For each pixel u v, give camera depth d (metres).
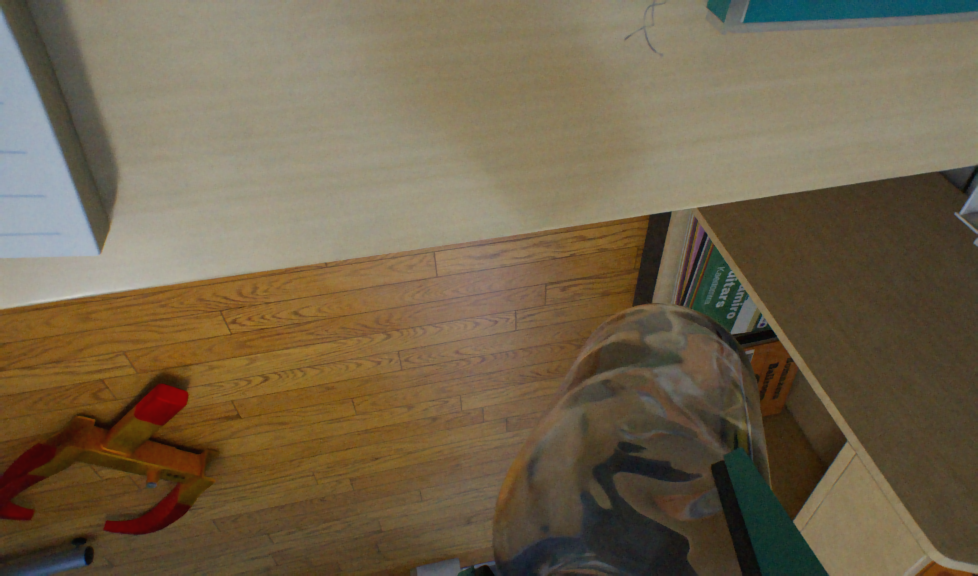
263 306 1.353
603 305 1.586
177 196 0.163
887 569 0.742
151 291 1.265
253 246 0.178
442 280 1.409
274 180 0.165
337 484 1.895
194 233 0.171
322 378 1.553
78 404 1.439
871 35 0.173
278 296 1.342
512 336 1.596
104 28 0.133
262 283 1.309
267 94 0.149
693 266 1.234
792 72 0.176
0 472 1.541
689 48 0.164
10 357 1.307
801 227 1.026
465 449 1.915
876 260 0.970
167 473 1.563
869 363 0.834
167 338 1.359
